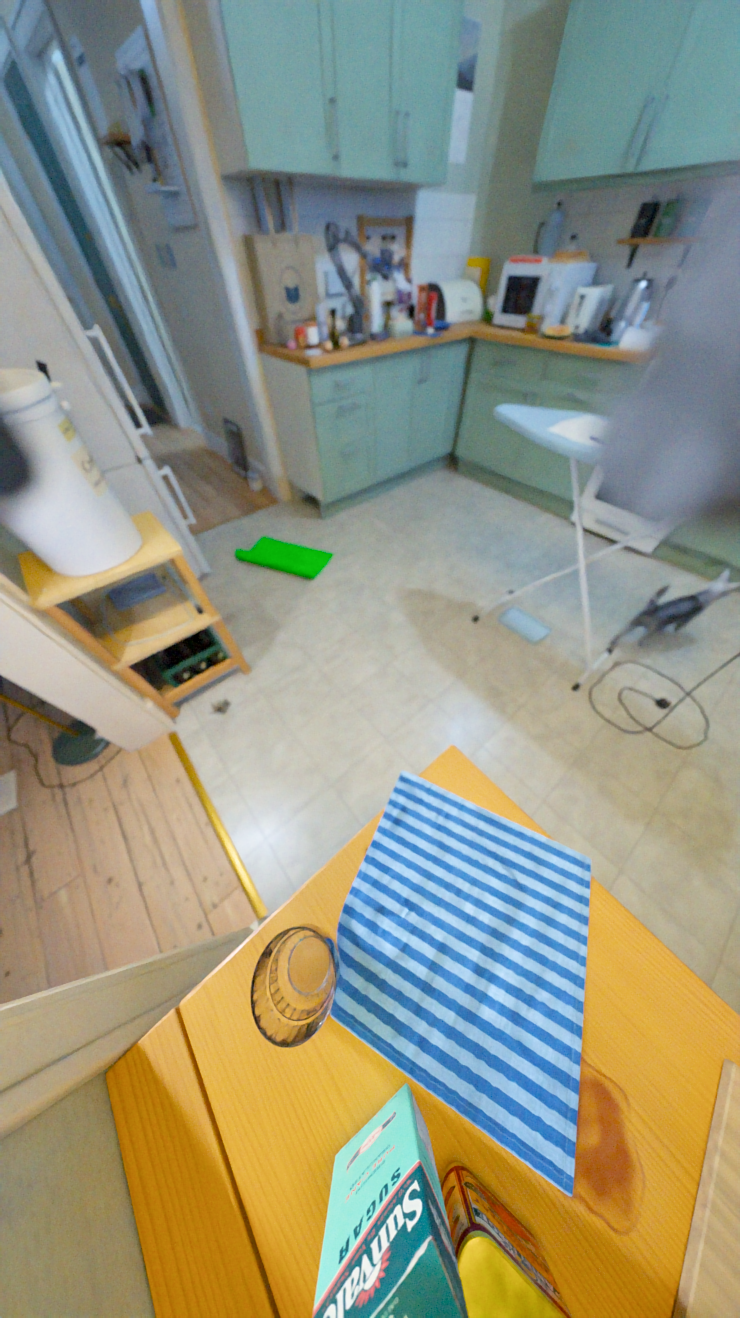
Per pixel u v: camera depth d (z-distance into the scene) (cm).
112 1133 30.7
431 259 223.0
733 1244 26.3
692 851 109.0
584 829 113.4
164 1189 28.9
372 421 210.5
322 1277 20.4
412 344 192.5
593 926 39.7
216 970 37.6
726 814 115.8
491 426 239.6
